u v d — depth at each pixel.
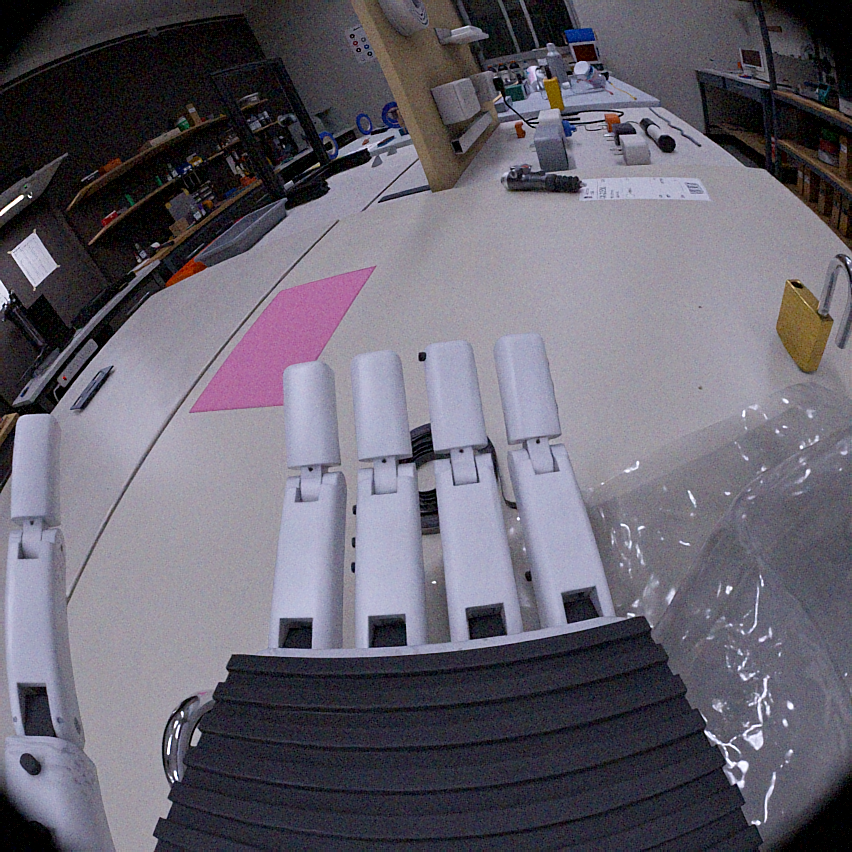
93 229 1.847
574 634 0.058
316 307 0.395
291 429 0.107
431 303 0.322
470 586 0.081
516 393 0.104
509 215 0.397
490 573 0.082
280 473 0.251
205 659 0.176
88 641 0.207
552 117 0.563
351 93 3.122
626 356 0.215
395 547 0.089
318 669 0.057
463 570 0.083
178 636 0.191
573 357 0.229
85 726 0.157
